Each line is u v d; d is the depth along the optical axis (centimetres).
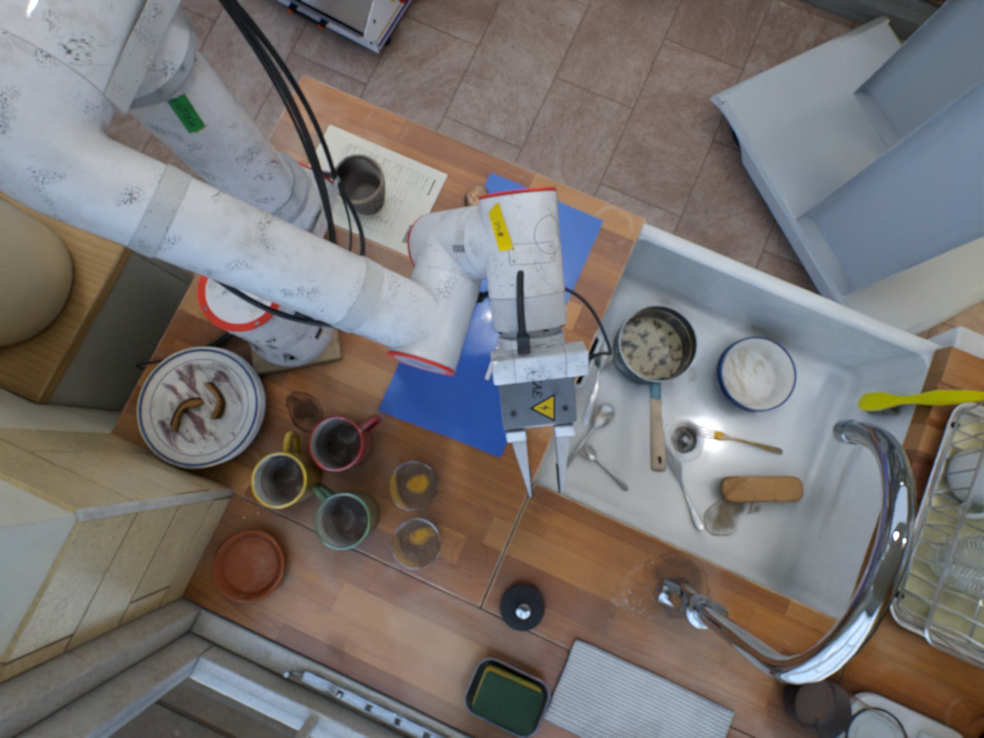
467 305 63.9
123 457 87.8
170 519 79.9
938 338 112.7
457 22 208.4
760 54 206.9
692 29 208.2
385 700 92.4
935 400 97.3
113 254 102.2
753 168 188.2
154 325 121.5
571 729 92.0
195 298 102.2
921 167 140.3
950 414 99.6
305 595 95.1
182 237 47.9
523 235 55.8
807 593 111.1
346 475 97.9
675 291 125.3
